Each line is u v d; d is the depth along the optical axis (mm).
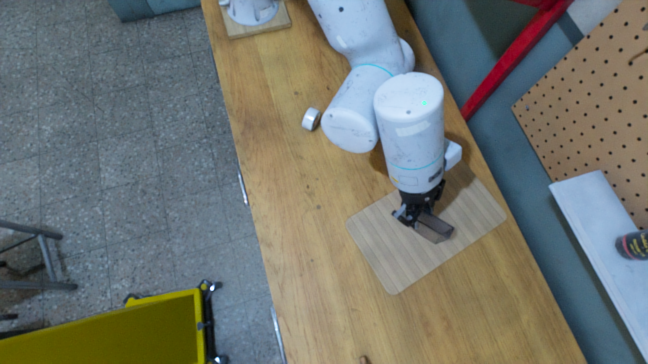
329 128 544
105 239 1618
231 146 1801
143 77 1938
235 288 1555
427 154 501
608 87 518
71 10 2094
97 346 821
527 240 828
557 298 781
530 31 628
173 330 1182
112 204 1677
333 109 513
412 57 588
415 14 1051
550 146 655
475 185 846
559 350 724
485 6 752
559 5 559
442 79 958
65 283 1545
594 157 572
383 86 484
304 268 770
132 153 1774
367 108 507
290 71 955
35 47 1992
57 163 1745
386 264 774
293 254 780
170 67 1966
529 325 739
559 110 614
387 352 714
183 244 1618
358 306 745
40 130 1807
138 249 1605
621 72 494
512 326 738
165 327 1136
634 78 479
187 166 1756
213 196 1704
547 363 714
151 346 1037
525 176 774
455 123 909
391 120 454
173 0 2033
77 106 1863
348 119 503
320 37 999
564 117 607
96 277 1557
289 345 715
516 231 811
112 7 1958
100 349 829
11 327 1478
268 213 812
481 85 805
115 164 1751
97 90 1901
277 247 785
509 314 746
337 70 960
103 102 1875
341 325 730
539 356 719
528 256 791
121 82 1923
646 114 477
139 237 1625
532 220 791
